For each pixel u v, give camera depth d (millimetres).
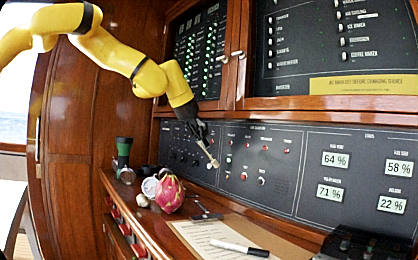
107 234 987
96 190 1059
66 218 937
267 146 621
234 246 412
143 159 1231
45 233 889
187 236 467
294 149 547
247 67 649
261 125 645
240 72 663
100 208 1071
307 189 502
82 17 364
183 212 635
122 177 841
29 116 854
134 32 1136
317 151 491
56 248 872
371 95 345
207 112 786
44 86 900
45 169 873
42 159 860
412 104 266
